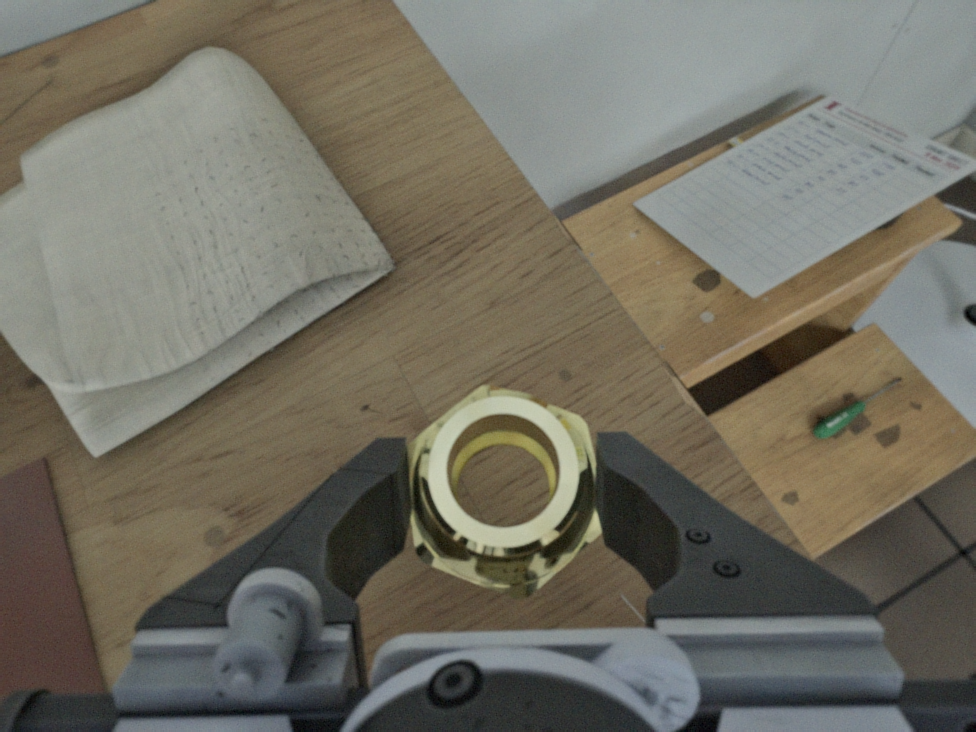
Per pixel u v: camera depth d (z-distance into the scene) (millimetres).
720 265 731
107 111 344
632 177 909
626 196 838
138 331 290
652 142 866
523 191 343
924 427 931
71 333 287
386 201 344
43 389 306
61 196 325
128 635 259
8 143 373
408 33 398
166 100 343
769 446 928
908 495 892
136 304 297
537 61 656
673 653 105
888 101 1116
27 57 402
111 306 296
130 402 291
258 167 314
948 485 1124
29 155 342
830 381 966
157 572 269
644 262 795
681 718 107
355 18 405
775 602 132
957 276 1254
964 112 1324
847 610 129
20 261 316
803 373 973
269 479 283
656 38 714
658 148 884
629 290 779
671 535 160
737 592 135
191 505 280
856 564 1076
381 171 353
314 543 155
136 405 290
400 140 362
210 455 289
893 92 1098
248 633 114
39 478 287
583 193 880
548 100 707
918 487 896
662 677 104
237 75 343
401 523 191
